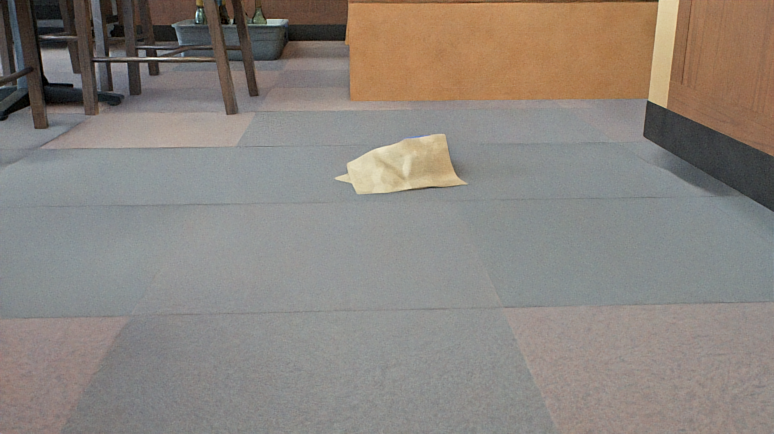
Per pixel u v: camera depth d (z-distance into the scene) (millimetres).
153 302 1057
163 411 798
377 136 2082
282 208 1465
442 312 1026
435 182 1619
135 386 846
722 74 1641
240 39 2649
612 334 964
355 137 2070
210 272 1160
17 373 873
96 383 852
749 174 1527
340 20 4686
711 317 1011
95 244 1276
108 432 763
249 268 1175
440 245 1271
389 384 849
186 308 1038
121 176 1688
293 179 1664
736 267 1178
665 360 901
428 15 2547
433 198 1528
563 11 2565
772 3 1444
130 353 918
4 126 2213
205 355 913
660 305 1046
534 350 924
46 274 1153
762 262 1198
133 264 1191
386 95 2624
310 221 1391
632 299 1065
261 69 3426
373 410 800
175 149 1936
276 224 1375
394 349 927
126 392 834
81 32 2297
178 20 4638
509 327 983
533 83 2636
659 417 787
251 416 789
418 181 1614
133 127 2199
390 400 818
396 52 2580
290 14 4660
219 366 888
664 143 1936
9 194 1556
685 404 811
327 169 1745
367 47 2570
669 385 847
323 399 820
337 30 4701
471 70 2611
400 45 2573
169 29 4650
